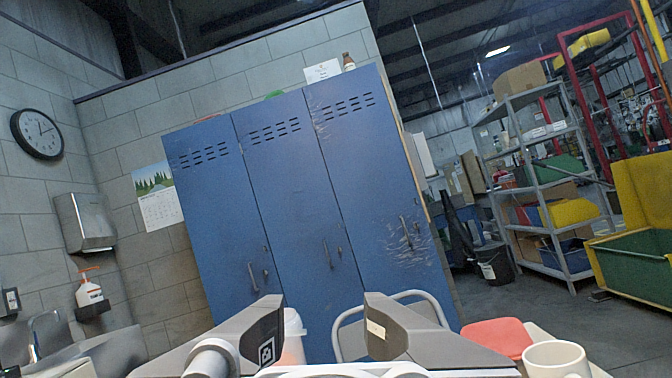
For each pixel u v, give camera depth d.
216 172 1.914
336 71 1.995
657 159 2.257
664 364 1.679
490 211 6.906
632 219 2.514
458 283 4.066
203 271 1.904
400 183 1.827
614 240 2.473
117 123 2.454
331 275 1.844
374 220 1.833
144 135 2.434
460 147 12.543
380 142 1.842
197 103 2.408
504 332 0.697
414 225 1.811
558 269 2.988
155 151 2.424
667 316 2.070
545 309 2.674
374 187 1.838
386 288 1.818
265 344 0.164
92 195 2.203
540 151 12.356
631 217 2.515
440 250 2.240
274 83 2.365
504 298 3.158
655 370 1.658
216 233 1.904
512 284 3.458
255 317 0.161
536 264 3.369
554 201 3.017
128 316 2.367
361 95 1.858
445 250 4.810
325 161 1.864
